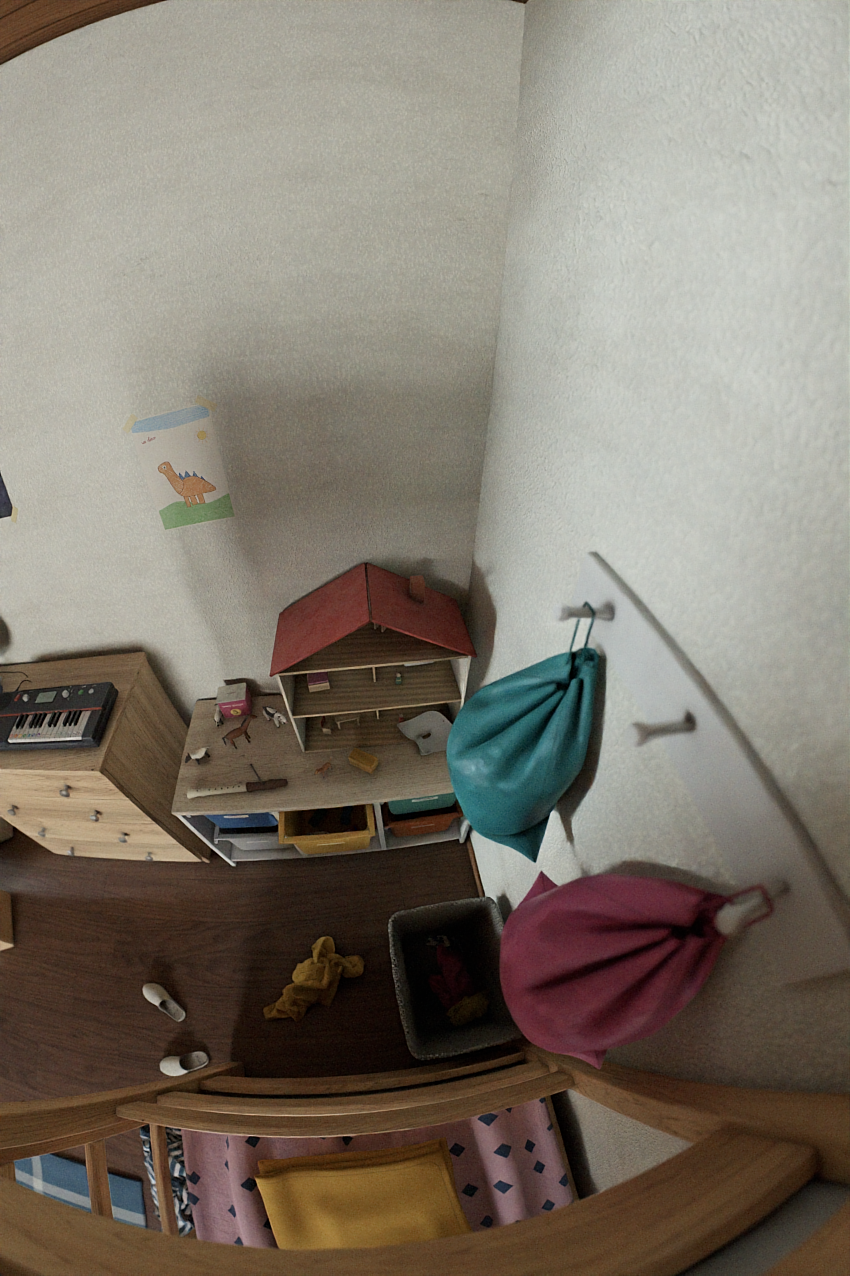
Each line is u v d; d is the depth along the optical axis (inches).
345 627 35.59
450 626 41.69
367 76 11.93
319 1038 36.13
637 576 17.53
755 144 4.58
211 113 11.55
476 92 13.71
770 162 4.61
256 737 47.63
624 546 18.23
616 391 16.48
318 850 44.61
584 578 21.04
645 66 5.39
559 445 22.93
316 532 39.20
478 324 28.30
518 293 23.85
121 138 10.41
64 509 29.91
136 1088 15.38
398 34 9.22
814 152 3.21
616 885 15.38
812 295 6.03
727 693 12.60
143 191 14.44
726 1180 3.38
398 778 45.08
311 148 15.83
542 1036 13.23
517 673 25.34
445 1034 35.83
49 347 19.90
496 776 22.56
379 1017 39.17
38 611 36.09
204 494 33.58
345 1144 18.32
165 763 45.76
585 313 17.10
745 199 6.24
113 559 35.18
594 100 8.99
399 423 33.42
